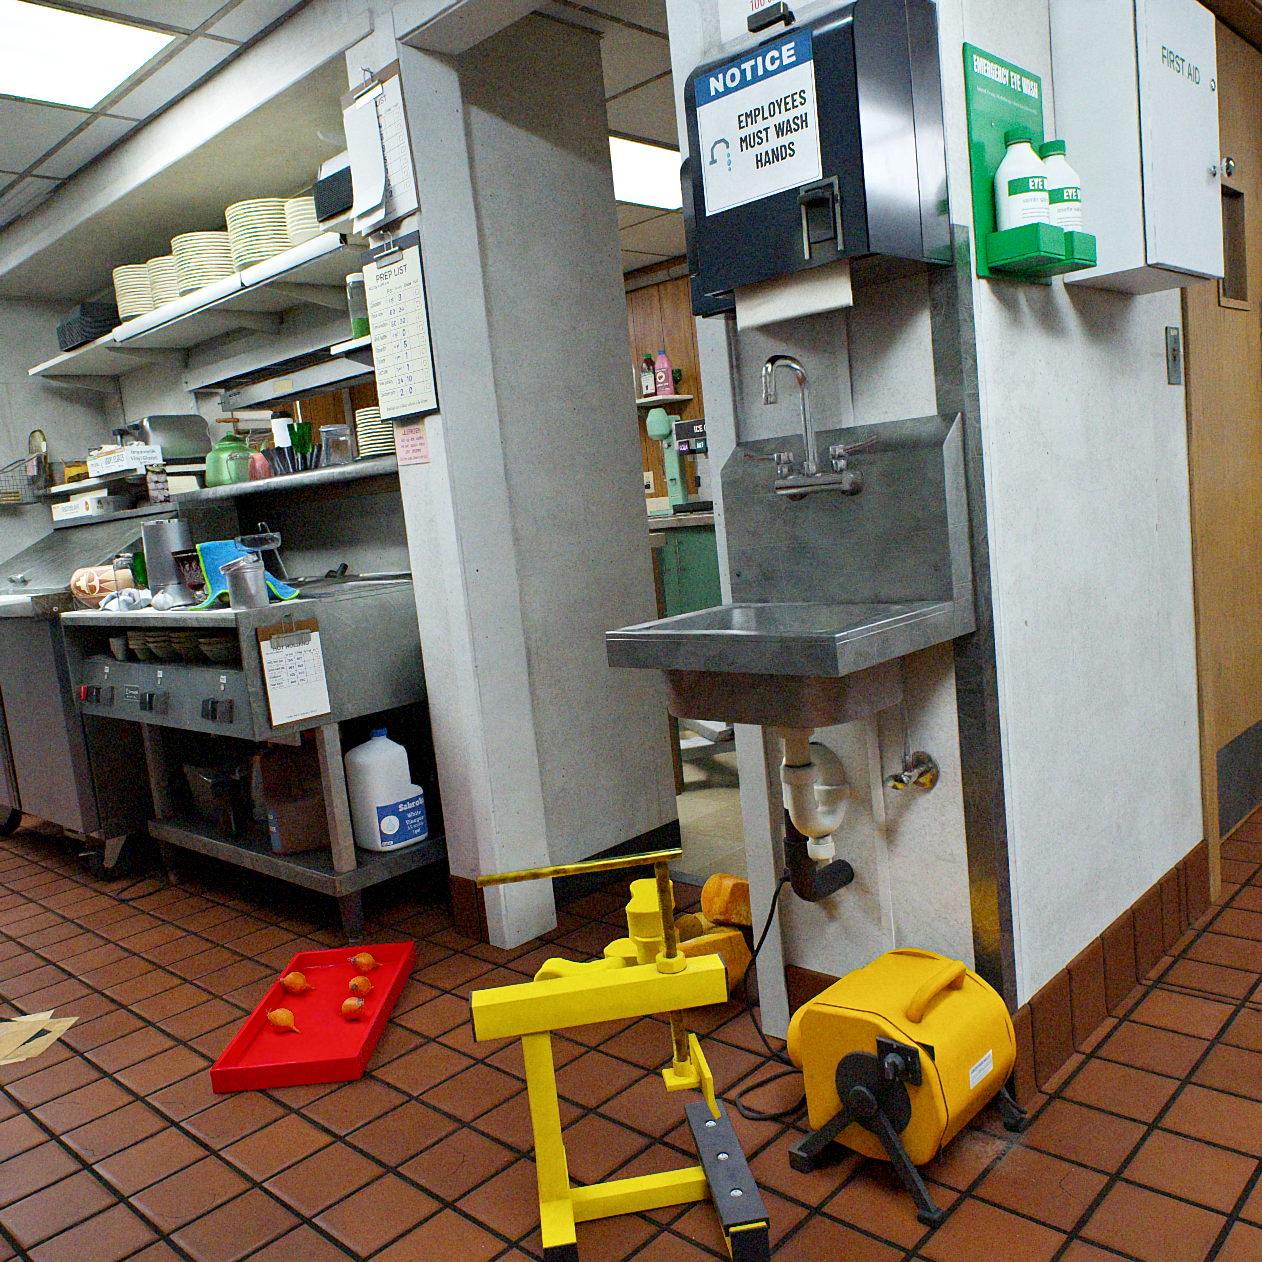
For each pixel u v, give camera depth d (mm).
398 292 2478
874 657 1457
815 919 1970
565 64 2827
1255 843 2791
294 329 3612
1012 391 1737
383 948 2598
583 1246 1543
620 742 2999
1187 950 2248
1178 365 2281
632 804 3035
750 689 1541
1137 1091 1774
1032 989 1813
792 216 1507
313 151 3161
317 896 3134
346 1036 2238
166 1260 1607
